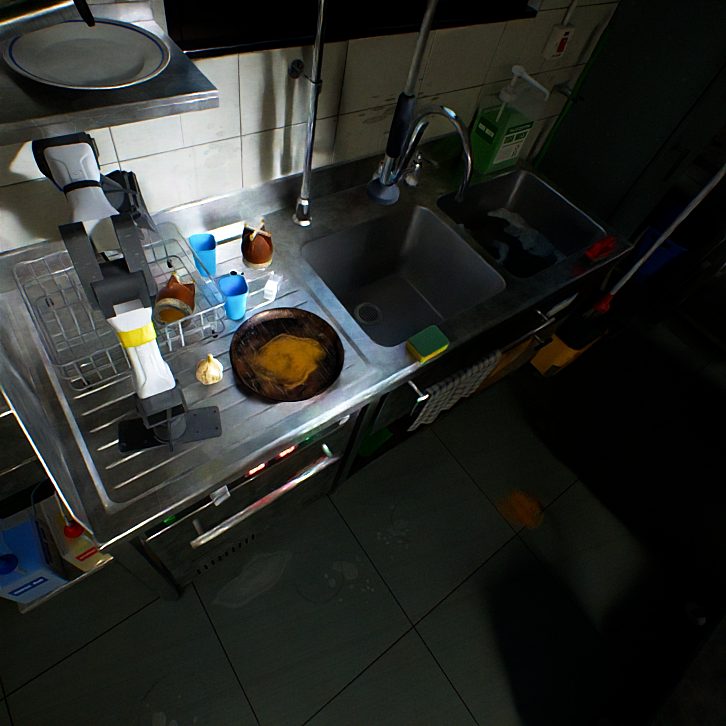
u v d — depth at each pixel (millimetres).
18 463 1067
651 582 1816
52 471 726
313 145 1182
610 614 1722
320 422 1006
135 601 1499
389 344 1551
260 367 1064
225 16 978
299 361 1090
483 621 1637
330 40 1102
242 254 1231
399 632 1574
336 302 1214
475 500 1890
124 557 953
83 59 726
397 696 1471
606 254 1481
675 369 2507
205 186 1193
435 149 1620
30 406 801
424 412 1233
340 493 1815
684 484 2099
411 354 1155
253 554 1638
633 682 1605
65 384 967
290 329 1141
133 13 826
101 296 637
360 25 1151
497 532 1829
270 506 1359
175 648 1446
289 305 1190
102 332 1051
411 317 1638
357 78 1226
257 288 1205
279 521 1590
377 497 1830
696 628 1745
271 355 1087
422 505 1841
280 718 1392
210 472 905
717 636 1524
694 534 1965
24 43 709
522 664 1580
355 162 1430
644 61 1655
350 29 1127
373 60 1214
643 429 2240
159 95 712
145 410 827
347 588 1625
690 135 1750
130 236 622
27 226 999
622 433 2205
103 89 696
